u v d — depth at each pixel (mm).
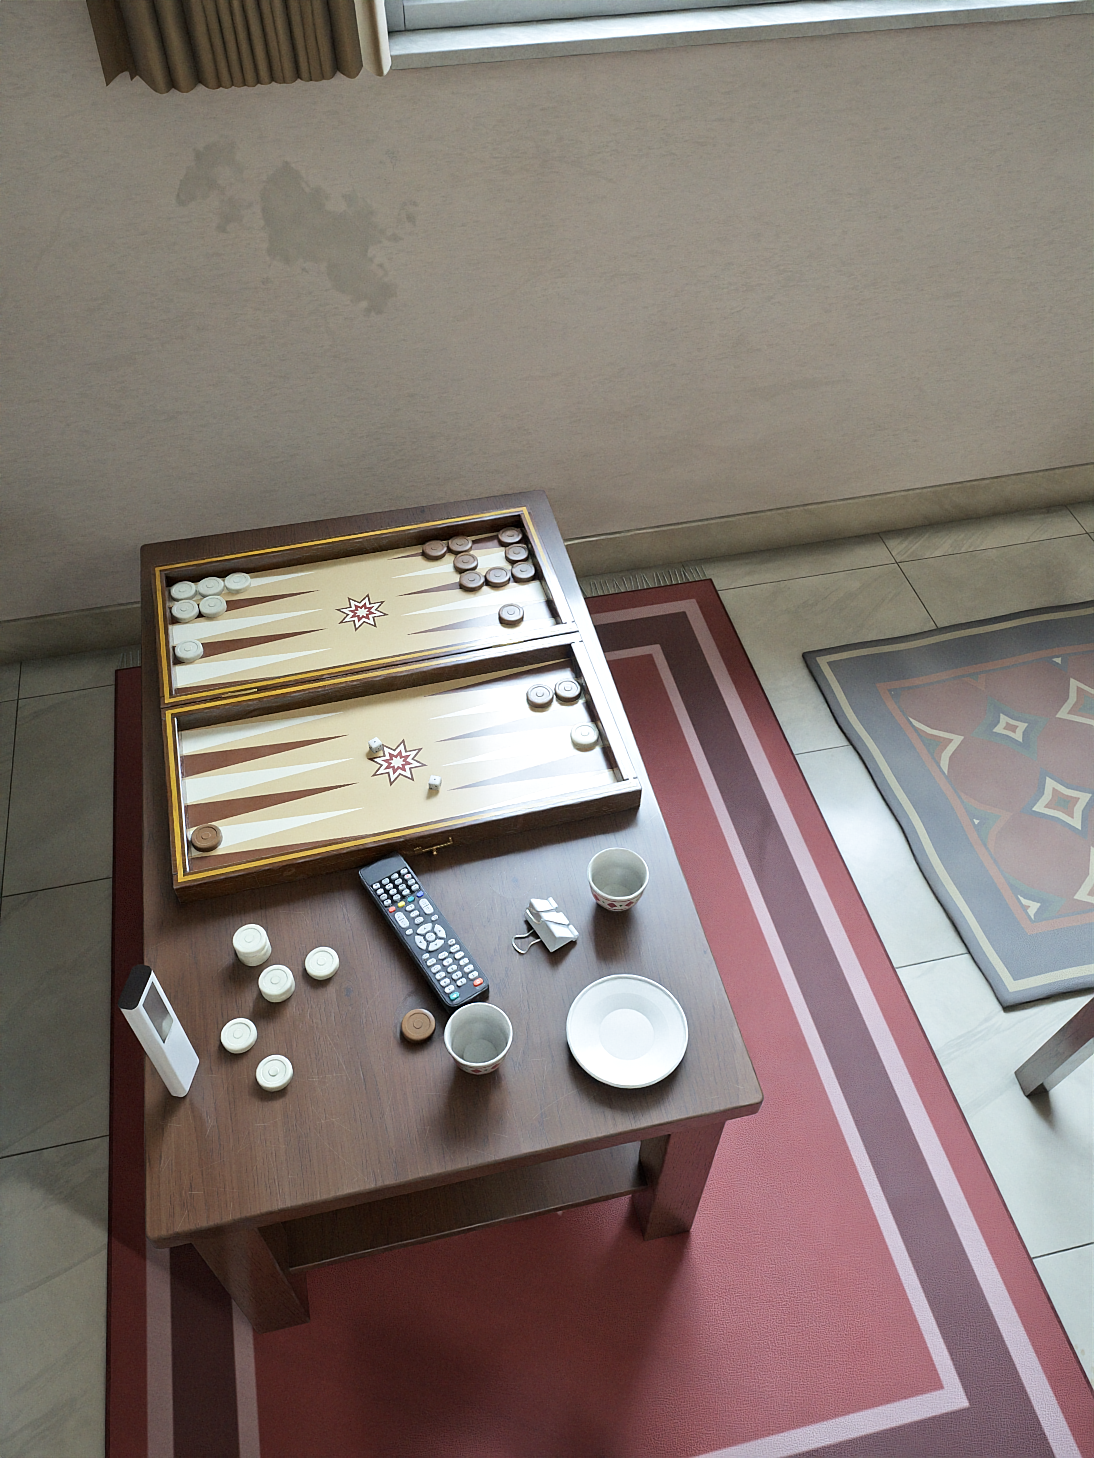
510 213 1627
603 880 1211
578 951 1171
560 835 1263
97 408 1708
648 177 1633
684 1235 1407
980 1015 1604
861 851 1779
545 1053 1101
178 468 1814
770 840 1782
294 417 1793
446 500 1979
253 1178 1023
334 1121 1057
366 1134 1049
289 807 1274
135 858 1752
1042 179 1775
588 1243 1400
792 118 1615
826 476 2134
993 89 1649
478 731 1346
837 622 2100
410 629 1453
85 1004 1604
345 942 1176
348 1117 1059
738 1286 1370
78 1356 1323
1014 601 2139
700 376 1905
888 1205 1432
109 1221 1413
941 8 1536
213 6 1275
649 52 1507
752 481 2103
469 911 1200
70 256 1536
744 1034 1576
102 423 1727
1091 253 1897
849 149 1668
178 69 1308
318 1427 1274
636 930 1187
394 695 1381
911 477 2185
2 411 1678
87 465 1774
